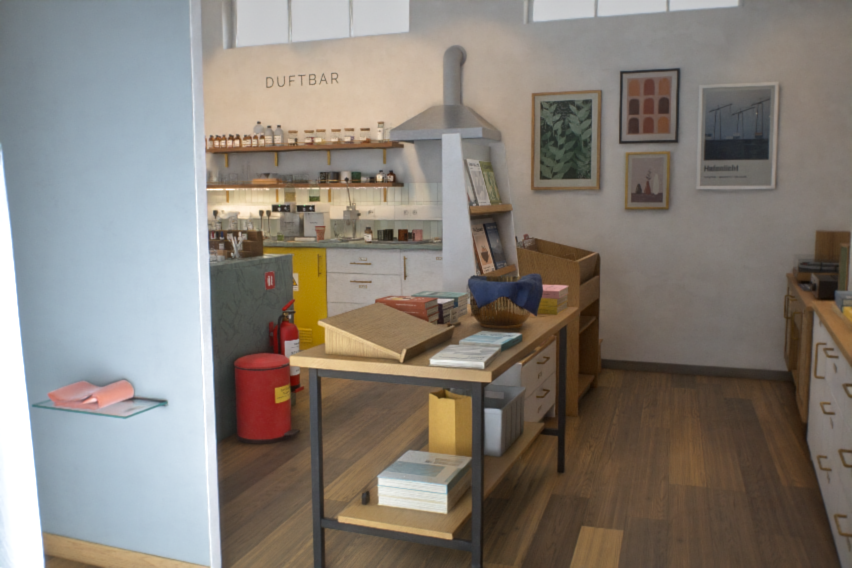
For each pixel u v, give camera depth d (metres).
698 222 5.516
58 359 2.729
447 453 3.082
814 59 5.142
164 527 2.638
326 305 5.969
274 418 4.125
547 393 4.203
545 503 3.313
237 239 4.697
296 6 6.626
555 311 3.426
